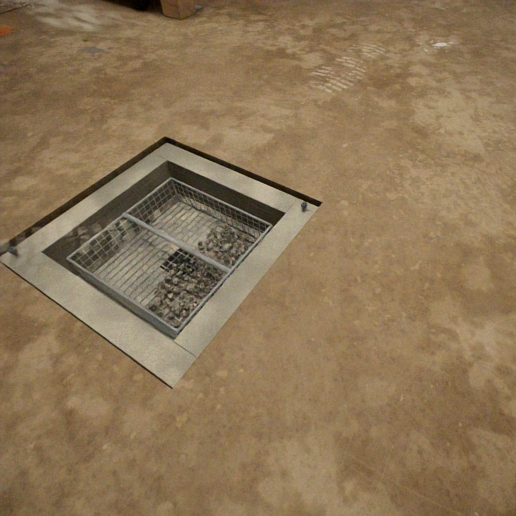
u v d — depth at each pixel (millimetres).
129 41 720
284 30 774
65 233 399
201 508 235
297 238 388
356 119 545
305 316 328
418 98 592
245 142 501
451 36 770
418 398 283
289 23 801
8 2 859
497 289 351
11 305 329
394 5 895
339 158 481
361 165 472
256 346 308
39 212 406
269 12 845
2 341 306
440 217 413
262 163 471
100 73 628
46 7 838
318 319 326
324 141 506
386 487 244
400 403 280
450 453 258
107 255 454
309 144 500
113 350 303
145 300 423
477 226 405
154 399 279
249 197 444
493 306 338
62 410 272
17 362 295
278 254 385
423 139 515
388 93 601
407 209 420
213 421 269
